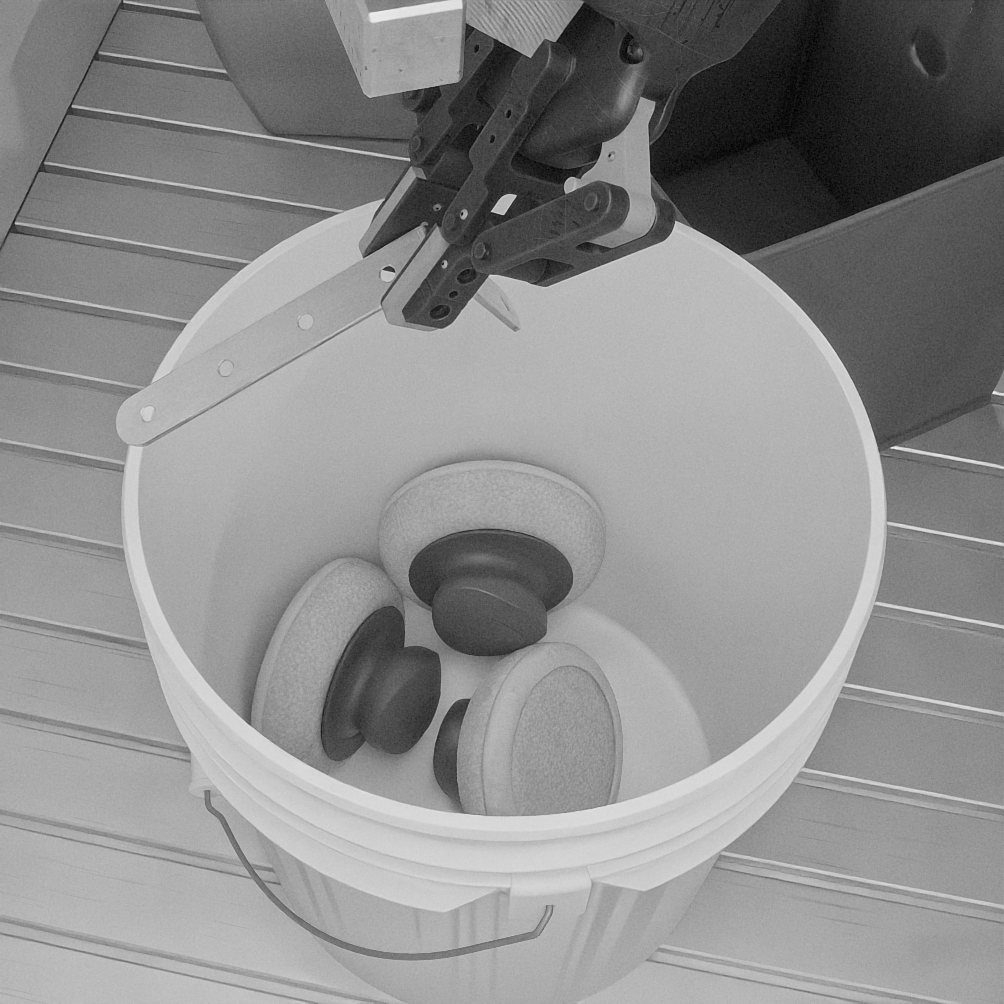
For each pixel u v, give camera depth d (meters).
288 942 0.876
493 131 0.442
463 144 0.483
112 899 0.886
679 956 0.889
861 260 0.831
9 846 0.900
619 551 0.912
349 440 0.817
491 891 0.620
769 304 0.677
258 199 1.164
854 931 0.887
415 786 0.919
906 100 1.028
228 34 1.074
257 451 0.757
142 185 1.177
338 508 0.858
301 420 0.775
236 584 0.794
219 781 0.643
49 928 0.878
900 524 1.029
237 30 1.070
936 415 1.059
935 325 0.942
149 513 0.631
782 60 1.113
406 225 0.495
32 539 1.020
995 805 0.929
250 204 1.171
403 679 0.843
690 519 0.837
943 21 0.963
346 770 0.924
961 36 0.957
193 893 0.889
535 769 0.837
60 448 1.044
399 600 0.896
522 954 0.725
